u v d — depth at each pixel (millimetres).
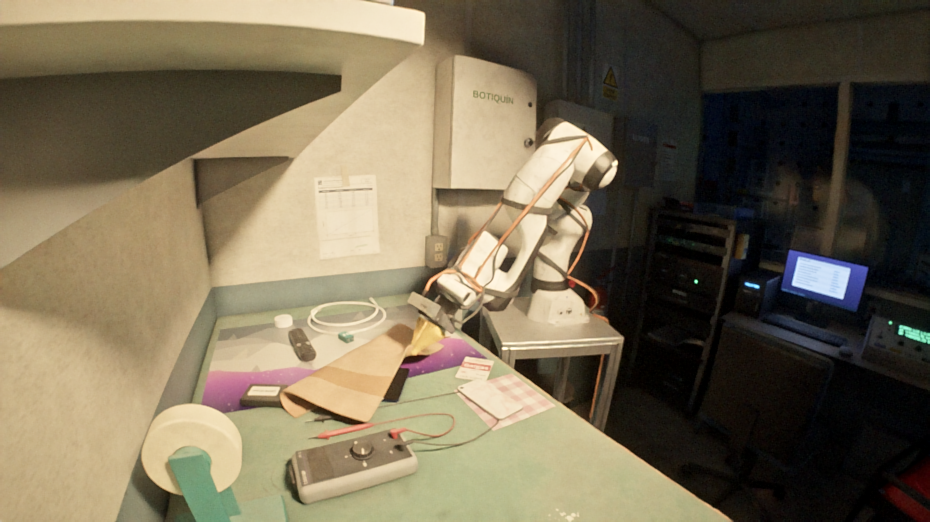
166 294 554
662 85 1898
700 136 2228
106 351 307
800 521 1093
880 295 1330
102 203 163
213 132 191
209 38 136
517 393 728
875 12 1094
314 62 192
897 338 1039
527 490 473
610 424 1941
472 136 1187
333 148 1108
